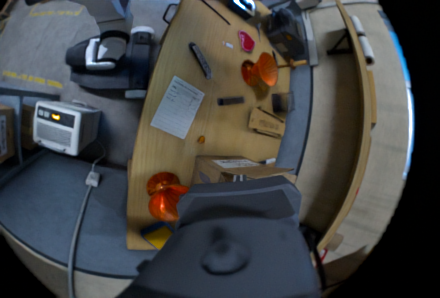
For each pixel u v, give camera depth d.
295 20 0.403
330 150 0.364
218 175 0.290
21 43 0.411
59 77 0.777
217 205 0.092
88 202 0.494
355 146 0.256
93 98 0.953
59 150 0.450
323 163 0.380
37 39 0.546
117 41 0.449
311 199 0.375
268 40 0.501
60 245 0.168
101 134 1.011
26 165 0.374
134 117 1.123
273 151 0.573
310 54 0.474
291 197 0.086
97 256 0.230
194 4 0.342
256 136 0.502
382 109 0.134
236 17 0.415
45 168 0.514
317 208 0.331
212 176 0.308
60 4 0.565
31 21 0.400
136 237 0.336
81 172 0.723
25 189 0.248
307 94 0.507
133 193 0.328
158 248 0.336
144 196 0.342
